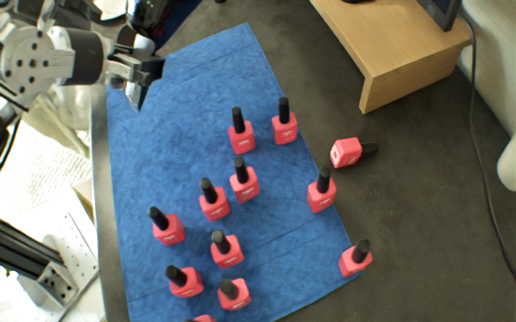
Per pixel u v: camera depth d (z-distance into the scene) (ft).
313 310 1.136
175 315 1.155
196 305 1.168
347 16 1.414
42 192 4.379
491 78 1.456
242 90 1.631
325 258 1.208
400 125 1.466
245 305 1.155
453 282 1.112
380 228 1.252
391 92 1.459
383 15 1.404
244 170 1.182
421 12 1.404
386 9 1.425
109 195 1.440
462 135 1.409
